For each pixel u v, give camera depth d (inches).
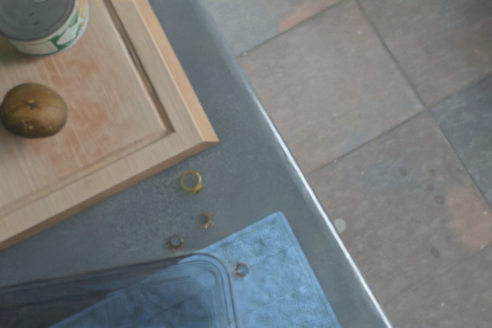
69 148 22.96
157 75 23.40
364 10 63.19
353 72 61.98
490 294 57.52
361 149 60.46
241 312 22.78
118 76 23.43
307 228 23.44
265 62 62.46
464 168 59.88
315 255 23.24
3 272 23.46
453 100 61.11
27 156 22.95
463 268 58.03
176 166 24.04
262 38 62.92
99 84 23.40
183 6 25.29
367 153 60.37
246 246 23.23
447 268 58.14
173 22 25.17
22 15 22.33
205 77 24.69
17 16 22.32
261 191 23.76
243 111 24.38
